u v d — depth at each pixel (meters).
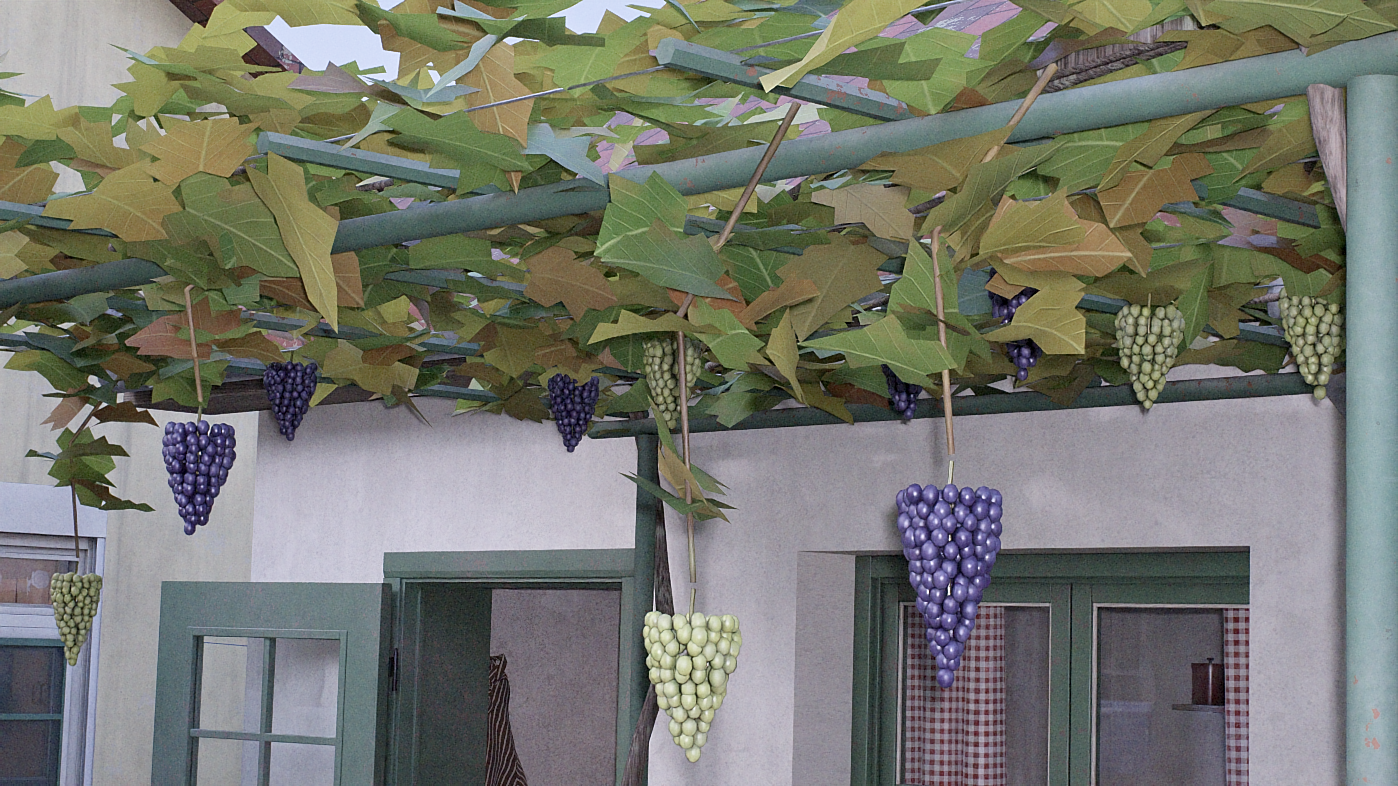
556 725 7.542
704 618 2.420
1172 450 4.871
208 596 6.967
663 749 5.844
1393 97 2.094
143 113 3.093
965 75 2.399
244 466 10.763
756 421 5.524
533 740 7.476
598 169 2.777
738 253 3.566
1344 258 3.198
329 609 6.683
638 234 2.541
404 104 2.660
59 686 10.139
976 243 3.085
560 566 6.152
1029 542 5.108
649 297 3.661
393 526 6.692
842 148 2.540
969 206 2.291
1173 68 2.259
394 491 6.703
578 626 7.625
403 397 4.952
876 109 2.518
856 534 5.460
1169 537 4.857
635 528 5.779
